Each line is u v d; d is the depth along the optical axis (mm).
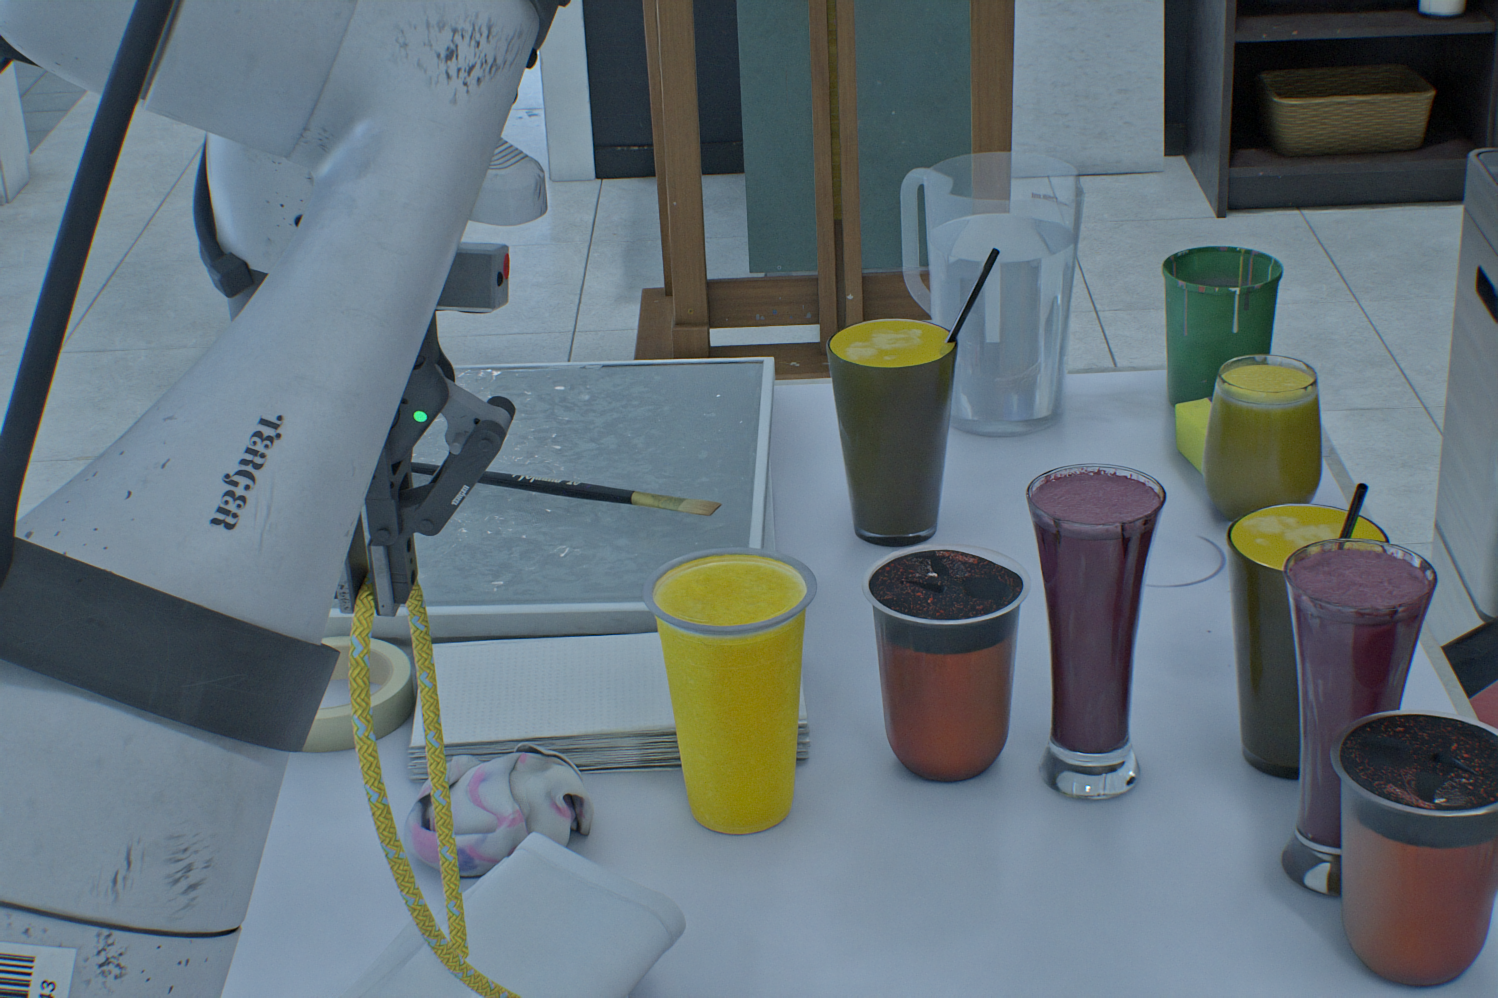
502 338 3967
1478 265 2278
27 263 4412
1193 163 4577
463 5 439
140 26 410
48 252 4463
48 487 3508
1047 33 4528
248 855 452
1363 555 1207
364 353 442
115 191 4782
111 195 4759
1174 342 1772
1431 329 3832
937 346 1565
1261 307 1740
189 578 428
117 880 423
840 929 1225
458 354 3911
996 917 1228
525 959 1116
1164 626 1497
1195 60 4508
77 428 3702
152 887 428
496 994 1042
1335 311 3919
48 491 3496
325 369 439
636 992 1185
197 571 429
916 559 1344
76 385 3862
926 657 1291
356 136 449
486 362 3875
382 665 1461
